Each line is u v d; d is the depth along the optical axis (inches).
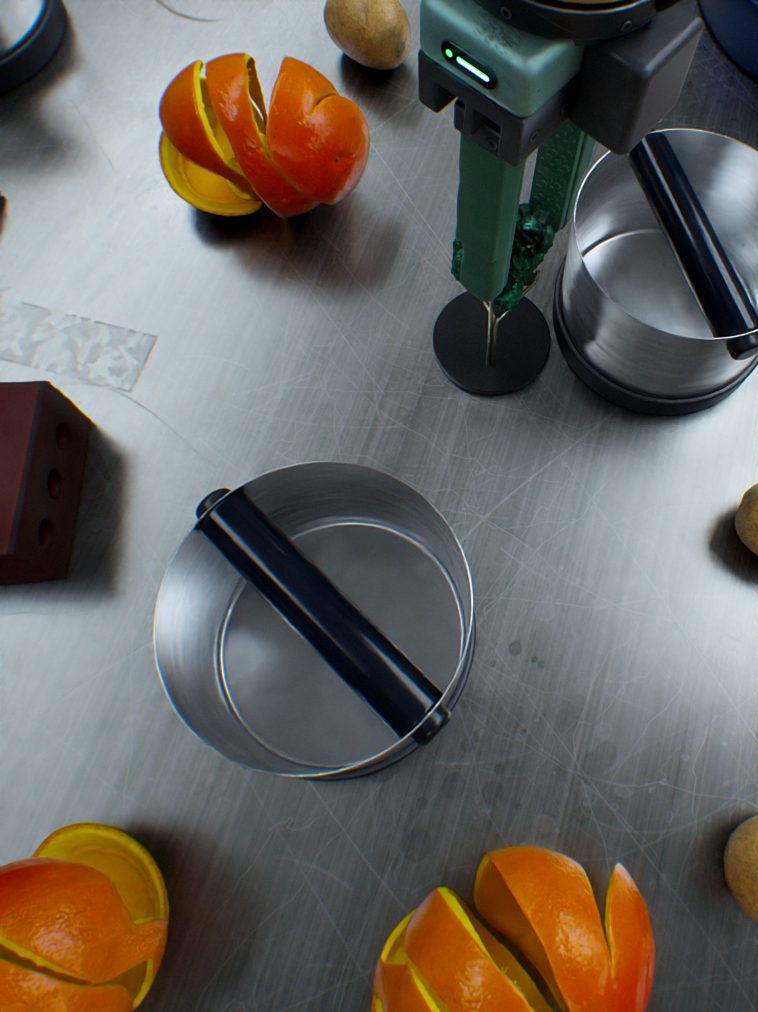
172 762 14.79
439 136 20.29
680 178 16.21
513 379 17.90
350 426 17.38
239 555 12.85
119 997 11.81
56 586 15.67
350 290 18.54
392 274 18.78
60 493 15.54
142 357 17.49
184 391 17.31
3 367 17.12
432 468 17.22
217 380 17.47
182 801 14.58
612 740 15.64
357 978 13.89
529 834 14.92
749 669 16.36
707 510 17.47
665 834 15.14
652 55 9.78
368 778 15.00
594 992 11.59
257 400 17.39
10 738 14.68
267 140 16.52
